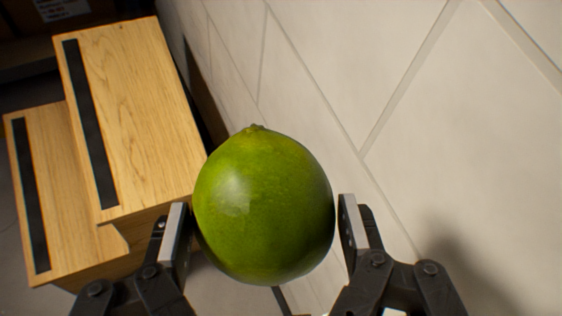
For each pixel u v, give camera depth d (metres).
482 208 0.264
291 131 0.542
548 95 0.196
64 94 1.311
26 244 0.882
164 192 0.745
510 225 0.248
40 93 1.304
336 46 0.359
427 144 0.292
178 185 0.753
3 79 1.217
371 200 0.402
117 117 0.800
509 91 0.215
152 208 0.740
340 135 0.414
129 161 0.763
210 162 0.194
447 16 0.235
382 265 0.161
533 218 0.230
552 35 0.185
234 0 0.565
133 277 0.159
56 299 1.053
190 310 0.141
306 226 0.181
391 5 0.275
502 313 0.284
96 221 0.709
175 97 0.834
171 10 1.035
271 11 0.462
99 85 0.827
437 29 0.245
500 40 0.209
